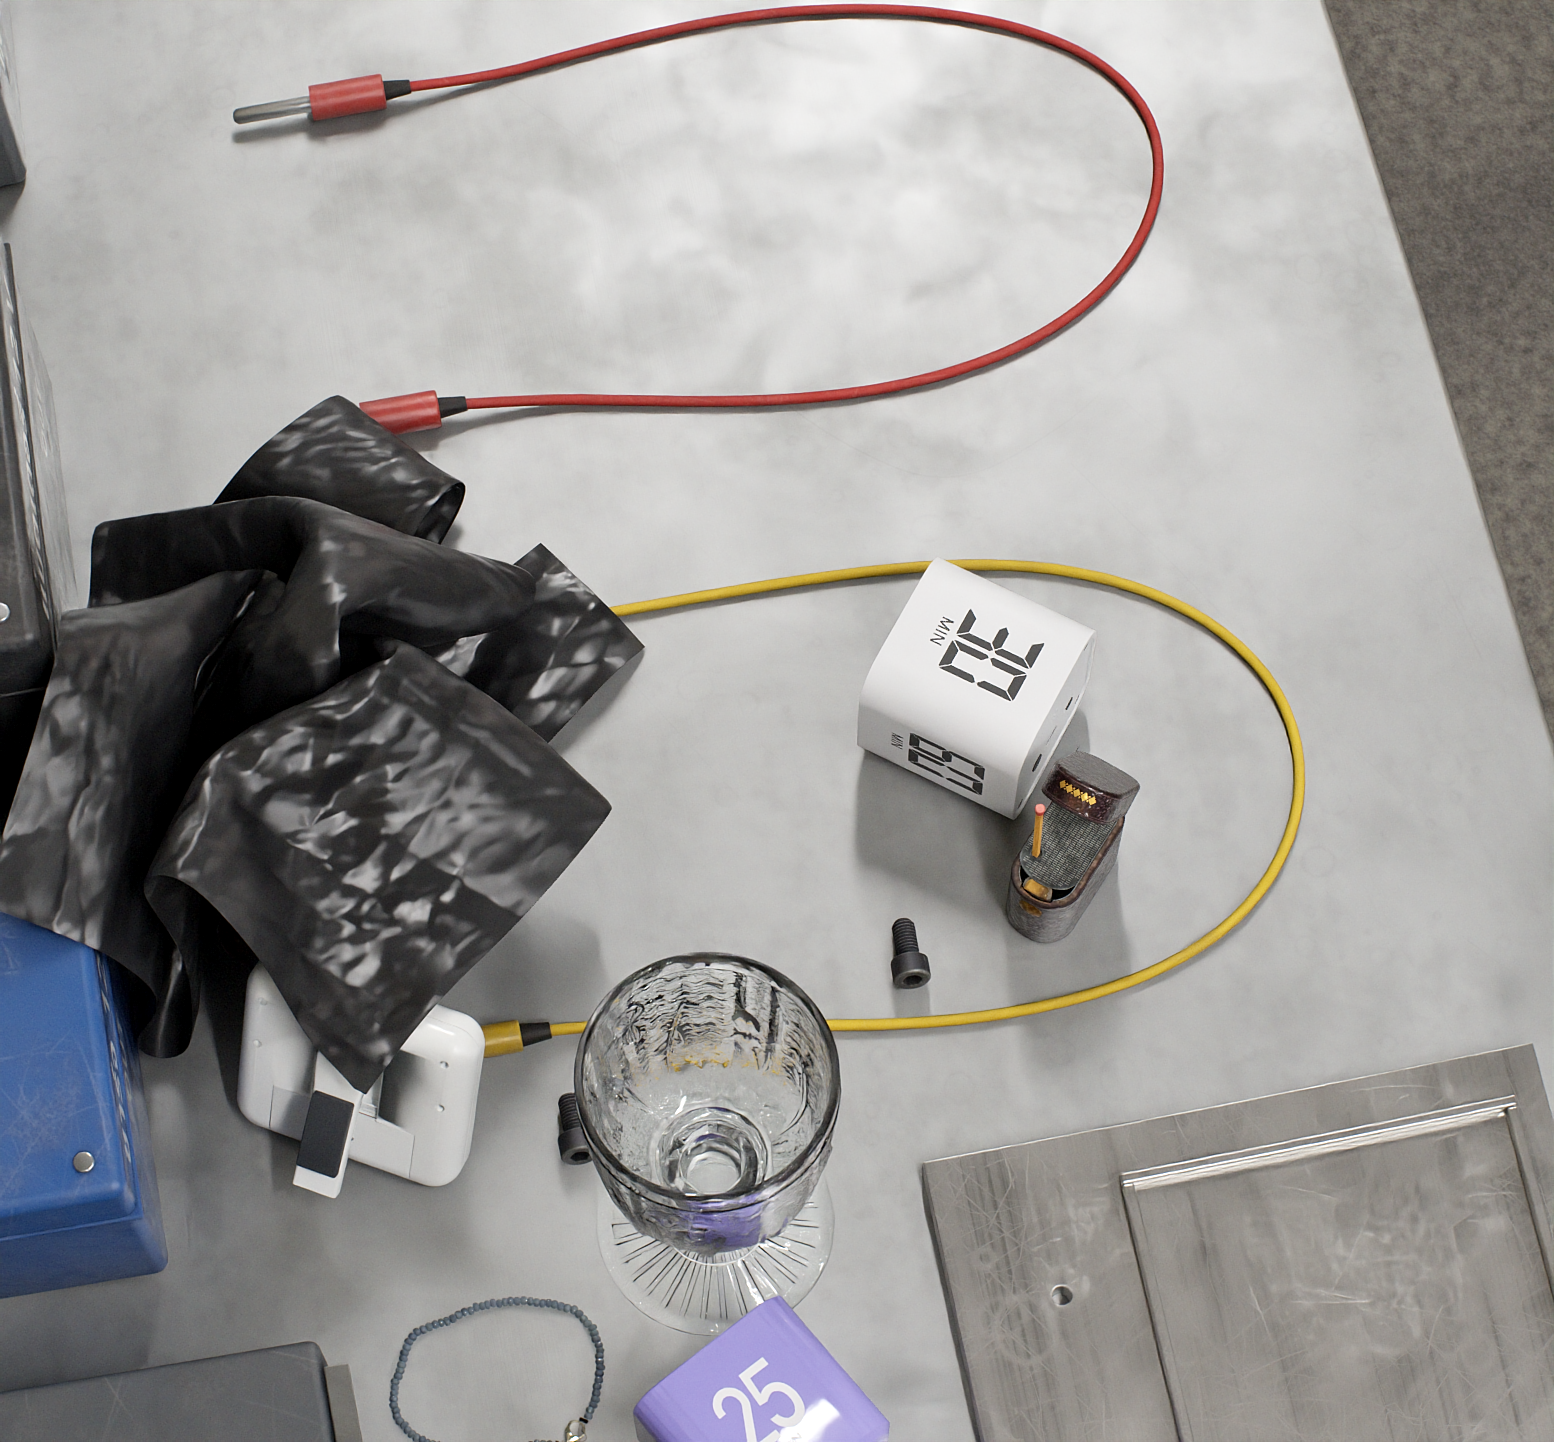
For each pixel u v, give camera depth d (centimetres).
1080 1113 127.4
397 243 141.2
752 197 142.0
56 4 145.8
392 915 122.8
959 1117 127.4
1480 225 234.3
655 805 132.0
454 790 124.1
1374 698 133.6
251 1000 122.9
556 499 136.8
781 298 140.2
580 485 137.1
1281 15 145.4
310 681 123.6
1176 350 139.3
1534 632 222.9
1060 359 139.2
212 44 145.0
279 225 141.6
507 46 144.8
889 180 142.3
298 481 134.2
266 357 139.3
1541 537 225.4
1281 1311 123.5
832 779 132.4
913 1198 126.2
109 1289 124.9
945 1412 123.2
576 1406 123.3
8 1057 118.2
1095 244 141.2
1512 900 130.5
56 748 120.5
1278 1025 128.6
